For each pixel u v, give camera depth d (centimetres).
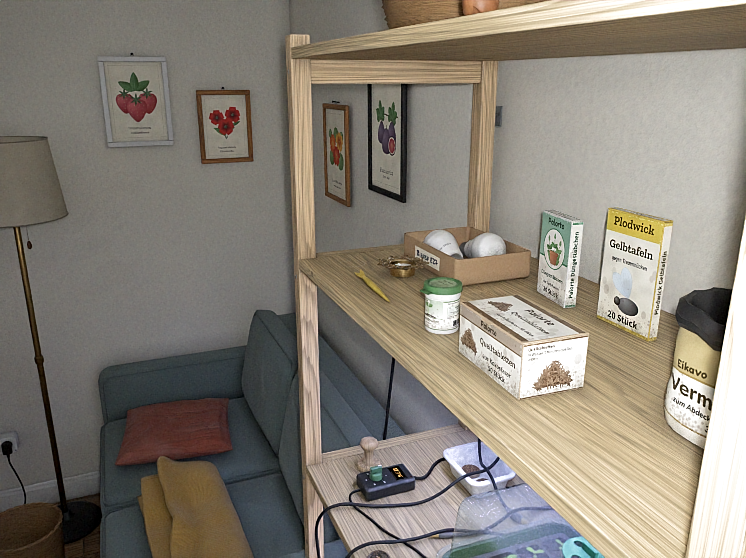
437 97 146.5
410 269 101.7
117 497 202.9
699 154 83.1
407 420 184.9
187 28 237.6
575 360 64.9
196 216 257.8
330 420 176.4
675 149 86.5
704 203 83.2
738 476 34.2
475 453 127.2
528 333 64.4
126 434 225.6
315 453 127.8
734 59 77.0
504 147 123.9
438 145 148.7
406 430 186.4
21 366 248.6
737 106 77.4
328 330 248.8
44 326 247.7
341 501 116.8
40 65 223.4
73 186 237.9
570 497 49.1
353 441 163.1
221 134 251.3
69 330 251.6
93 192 241.1
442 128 146.0
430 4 80.4
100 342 257.4
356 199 203.4
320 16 215.7
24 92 223.8
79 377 258.1
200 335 272.3
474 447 127.0
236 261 269.2
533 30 46.9
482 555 94.9
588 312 88.1
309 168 111.1
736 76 77.0
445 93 142.9
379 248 122.0
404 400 185.3
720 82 79.1
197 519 181.8
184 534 174.5
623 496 49.2
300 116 108.0
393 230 178.7
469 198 127.9
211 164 254.4
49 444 261.1
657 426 59.1
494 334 67.1
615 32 49.1
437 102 146.8
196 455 218.3
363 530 109.3
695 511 37.2
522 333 64.4
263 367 227.0
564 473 52.1
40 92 225.6
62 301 247.7
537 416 60.9
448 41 59.8
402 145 161.9
